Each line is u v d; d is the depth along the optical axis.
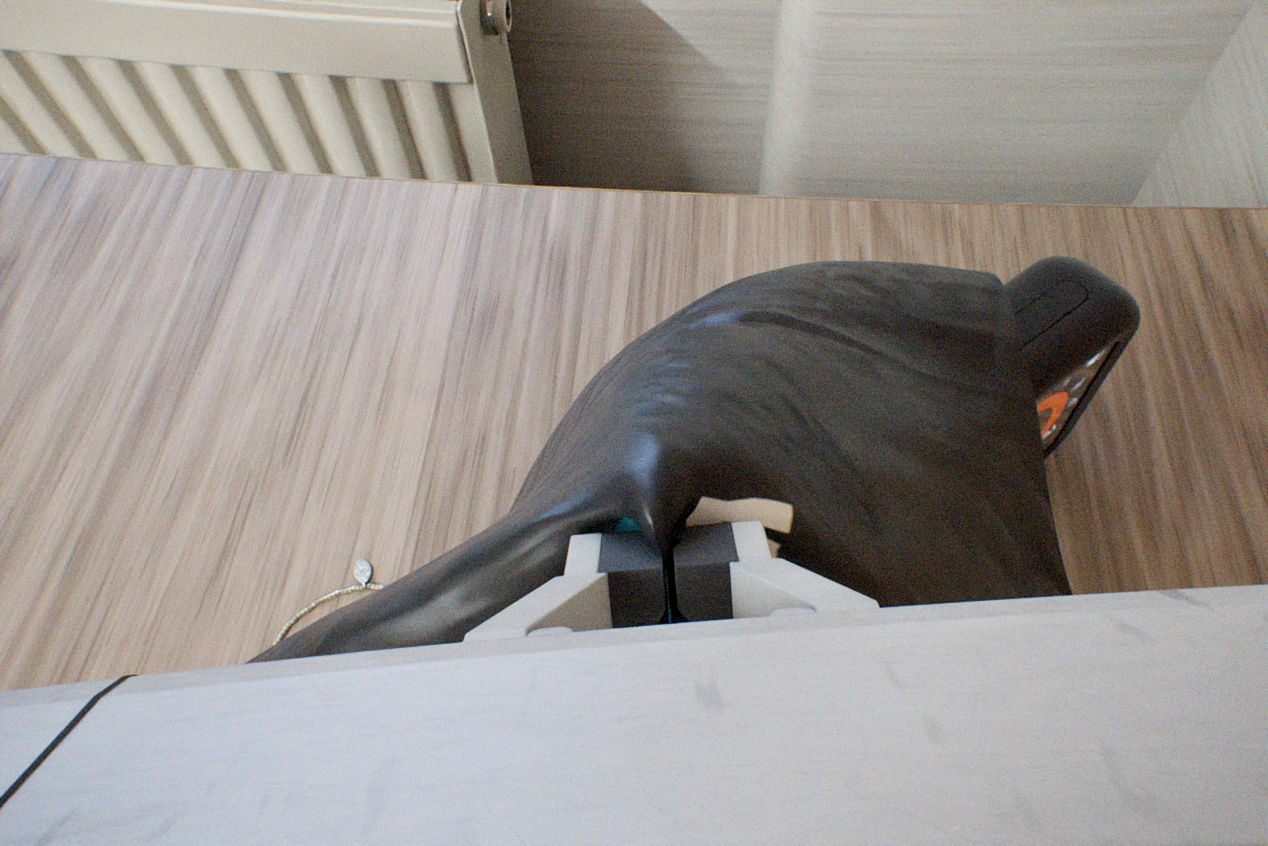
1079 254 0.410
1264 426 0.367
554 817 0.078
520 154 0.776
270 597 0.335
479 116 0.662
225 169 0.439
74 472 0.361
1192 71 0.658
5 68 0.653
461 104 0.655
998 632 0.099
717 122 0.822
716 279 0.406
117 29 0.618
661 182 0.884
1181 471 0.358
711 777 0.081
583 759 0.085
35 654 0.327
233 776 0.087
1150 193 0.730
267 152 0.697
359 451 0.364
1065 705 0.087
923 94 0.682
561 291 0.403
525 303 0.400
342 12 0.595
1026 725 0.085
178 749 0.092
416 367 0.384
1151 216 0.420
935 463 0.218
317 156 0.698
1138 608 0.102
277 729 0.093
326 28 0.603
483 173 0.707
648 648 0.100
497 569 0.164
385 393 0.377
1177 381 0.378
